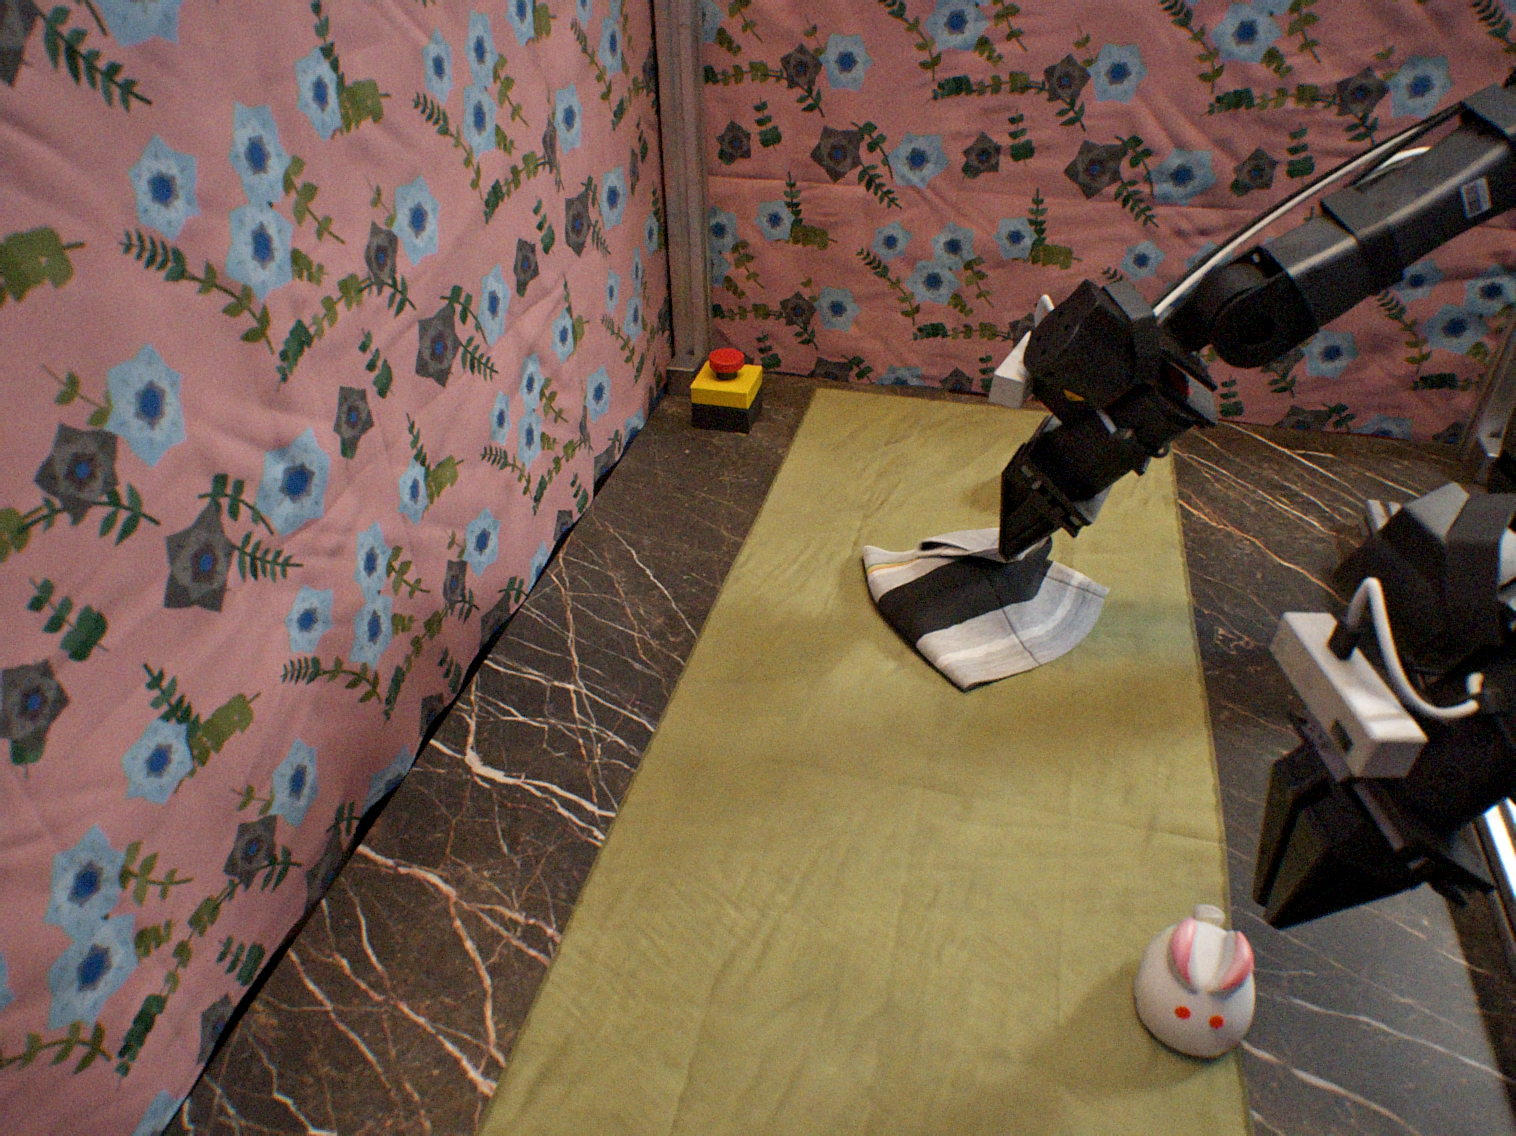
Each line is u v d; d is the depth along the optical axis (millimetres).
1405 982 665
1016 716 856
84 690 514
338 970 683
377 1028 651
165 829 581
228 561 597
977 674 881
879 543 1050
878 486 1133
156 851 577
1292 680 526
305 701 692
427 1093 618
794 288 1283
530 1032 646
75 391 482
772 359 1345
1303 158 1063
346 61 643
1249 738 833
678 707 870
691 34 1097
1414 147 1030
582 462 1078
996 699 872
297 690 681
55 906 507
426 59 715
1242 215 1110
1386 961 676
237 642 610
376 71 670
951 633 912
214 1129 603
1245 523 1069
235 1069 631
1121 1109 604
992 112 1113
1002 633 914
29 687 481
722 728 850
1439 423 1176
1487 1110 600
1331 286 704
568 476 1056
